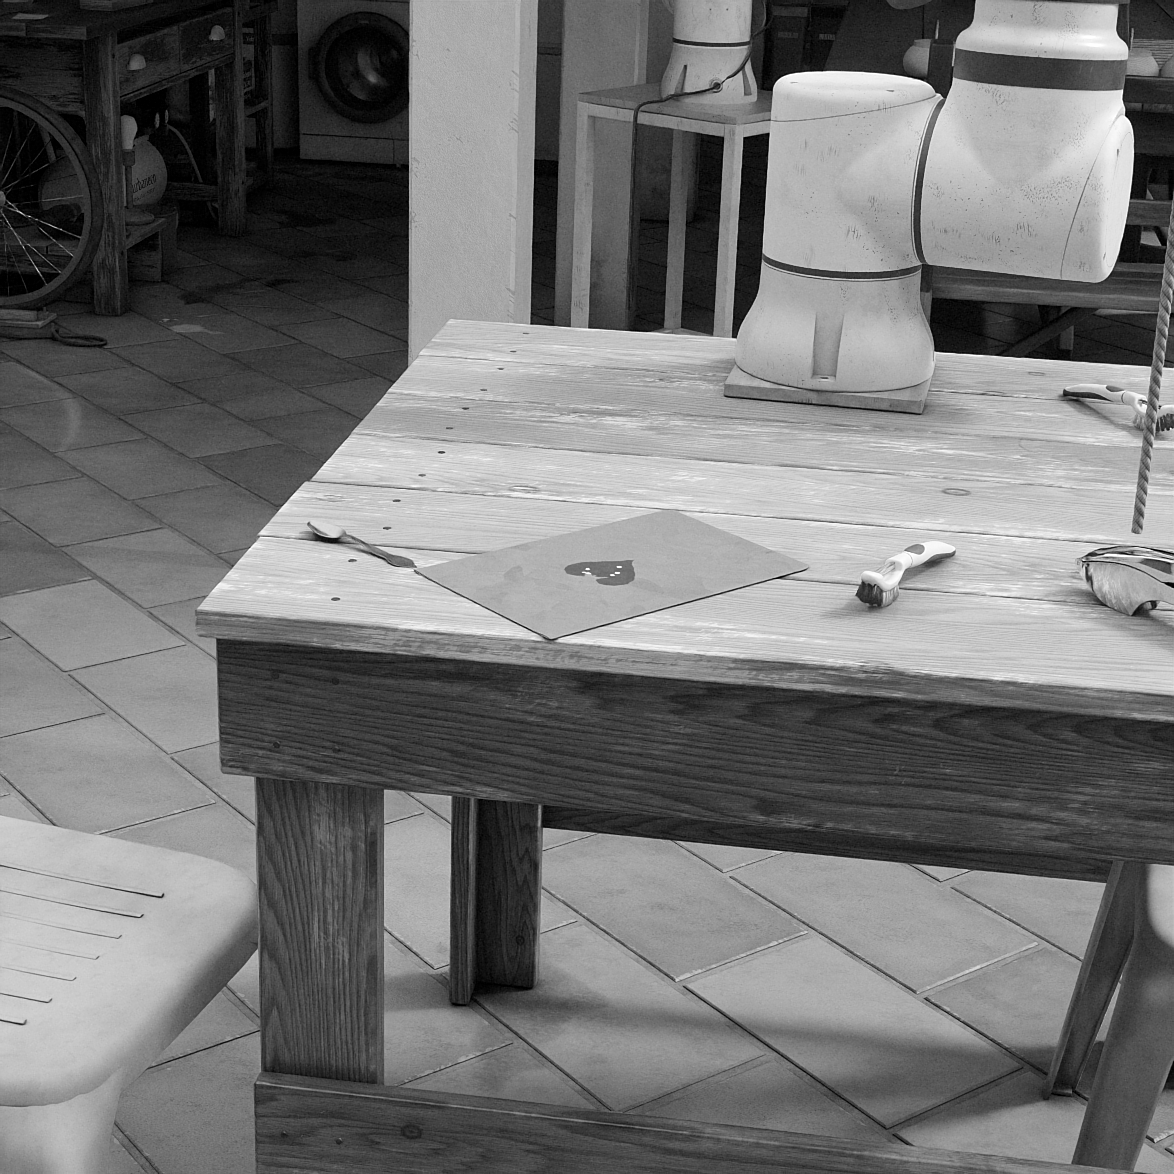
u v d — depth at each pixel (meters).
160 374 5.106
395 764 1.584
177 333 5.487
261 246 6.489
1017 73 1.952
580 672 1.536
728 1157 1.659
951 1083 2.432
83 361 5.194
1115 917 2.310
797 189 2.063
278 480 4.386
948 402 2.127
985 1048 2.502
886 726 1.515
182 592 3.782
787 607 1.588
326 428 4.740
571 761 1.561
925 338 2.129
